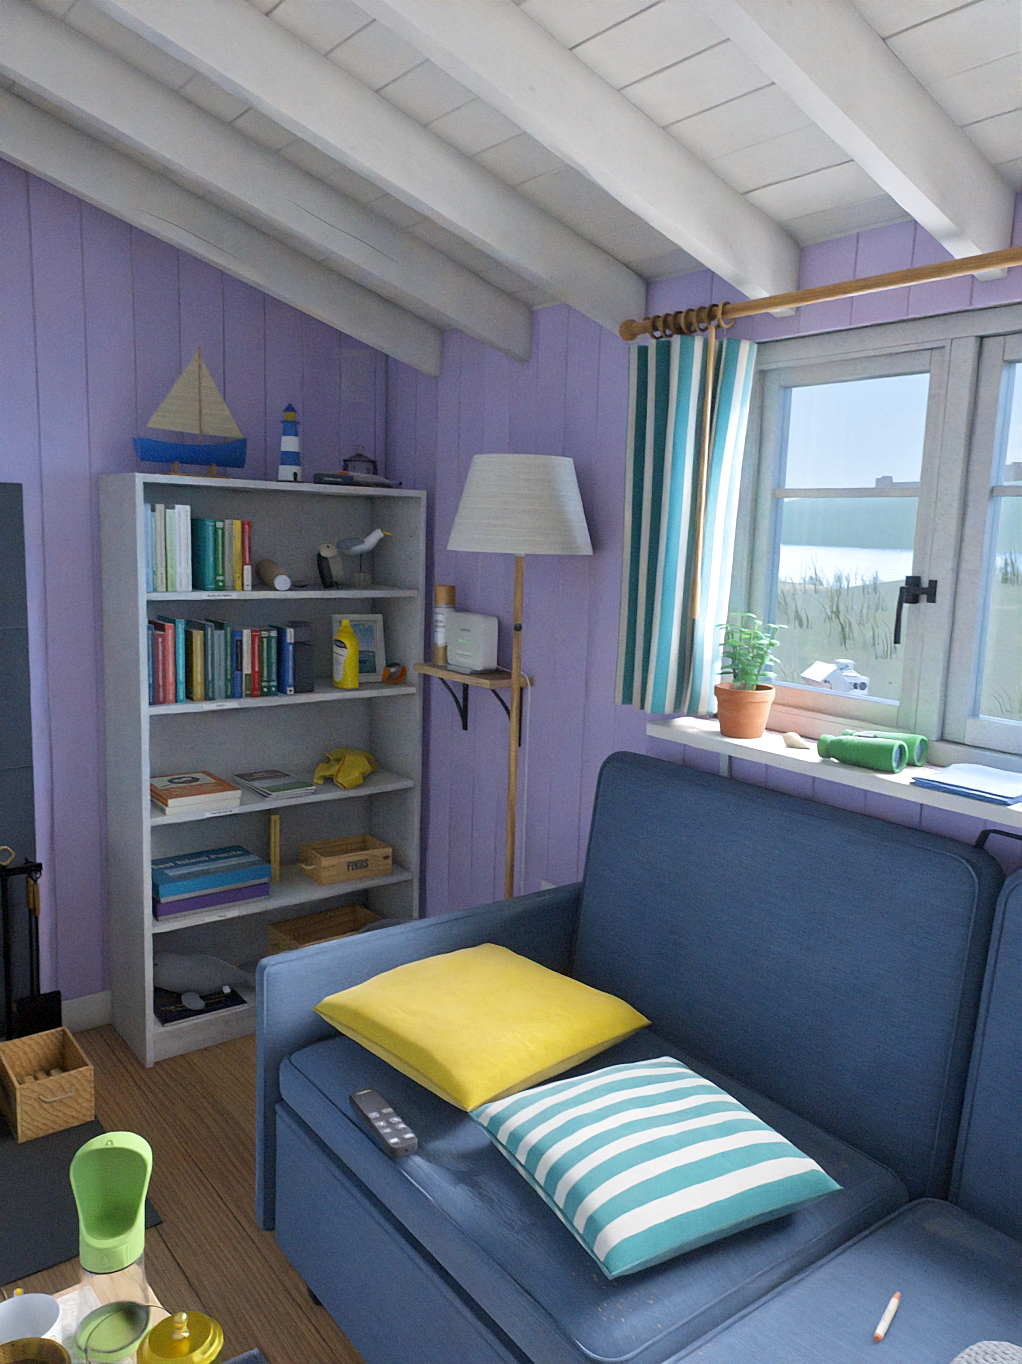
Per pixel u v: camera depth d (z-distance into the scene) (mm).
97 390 2633
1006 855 1697
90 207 2570
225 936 3021
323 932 3150
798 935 1800
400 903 3140
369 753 3094
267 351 2887
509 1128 1502
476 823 2897
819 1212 1477
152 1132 2376
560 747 2582
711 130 1665
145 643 2494
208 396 2675
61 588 2644
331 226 2218
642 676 2073
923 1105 1627
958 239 1570
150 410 2717
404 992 1835
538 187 1981
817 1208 1482
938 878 1633
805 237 1910
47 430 2575
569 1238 1388
